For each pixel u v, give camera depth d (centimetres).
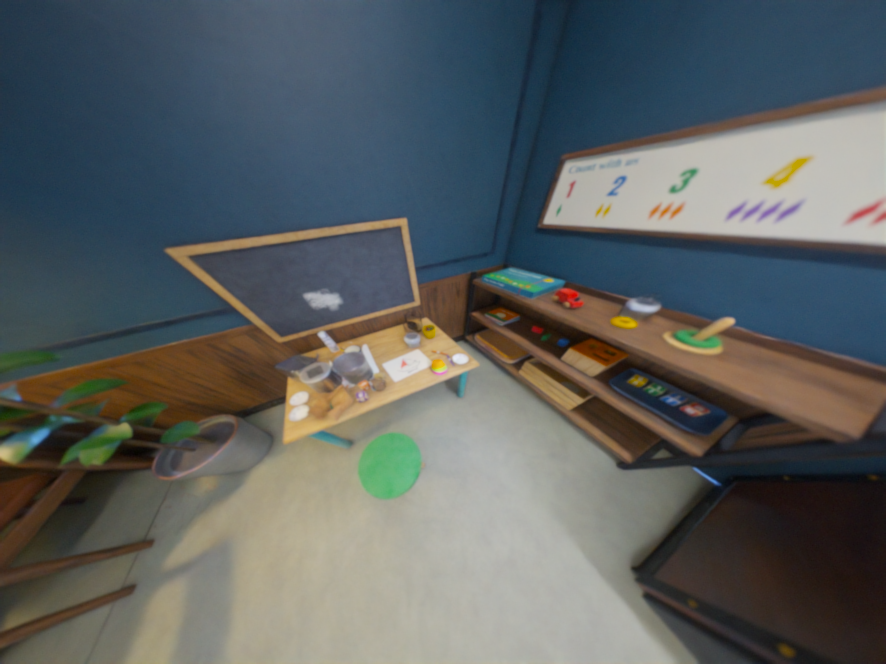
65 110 38.7
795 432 57.1
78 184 44.8
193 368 87.4
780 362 50.0
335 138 56.2
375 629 59.0
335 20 43.6
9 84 35.2
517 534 72.8
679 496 77.7
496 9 51.7
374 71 50.7
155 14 36.0
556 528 73.2
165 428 104.8
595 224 74.0
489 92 62.9
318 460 99.8
